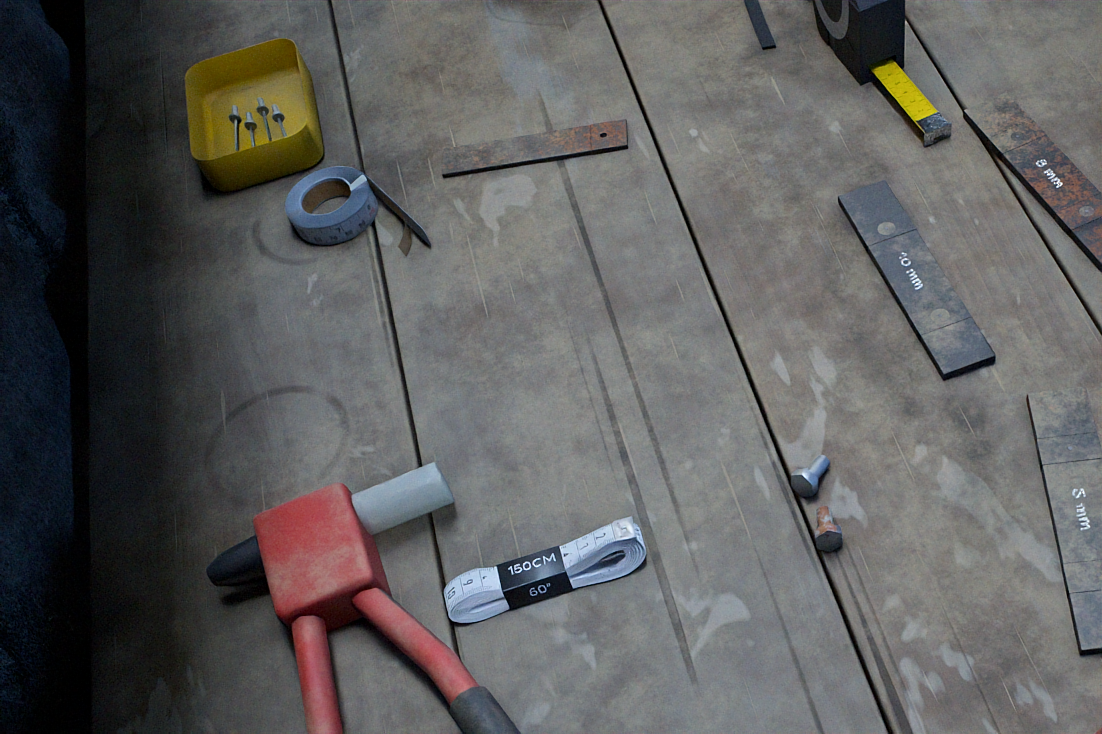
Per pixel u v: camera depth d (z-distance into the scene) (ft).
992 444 1.673
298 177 2.139
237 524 1.763
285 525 1.627
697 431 1.746
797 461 1.698
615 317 1.878
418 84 2.230
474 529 1.707
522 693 1.566
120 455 1.859
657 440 1.747
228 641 1.662
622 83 2.160
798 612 1.577
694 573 1.626
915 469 1.667
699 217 1.966
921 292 1.805
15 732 1.619
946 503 1.633
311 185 2.059
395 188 2.093
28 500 1.704
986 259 1.845
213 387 1.907
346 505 1.635
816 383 1.764
